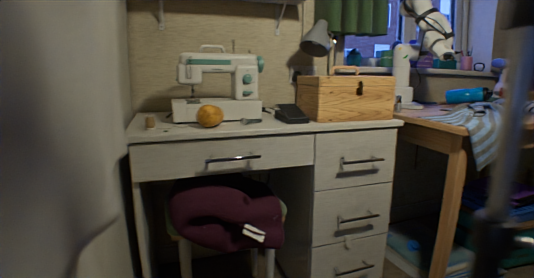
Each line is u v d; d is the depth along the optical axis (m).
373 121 1.090
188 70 1.017
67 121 0.303
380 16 1.400
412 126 1.198
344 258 1.158
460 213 1.543
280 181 1.379
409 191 1.883
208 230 0.899
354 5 1.336
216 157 0.923
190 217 0.873
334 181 1.077
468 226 1.493
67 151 0.300
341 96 1.057
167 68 1.306
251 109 1.080
